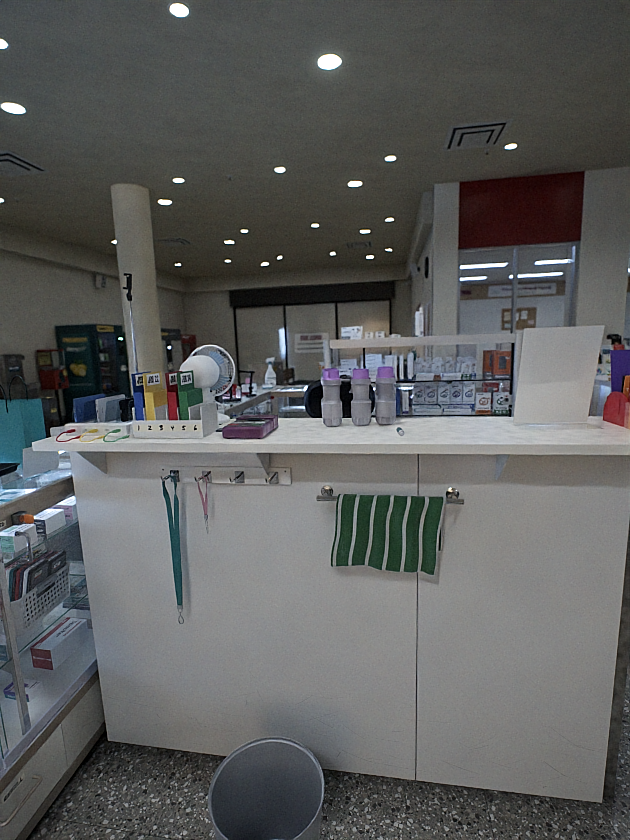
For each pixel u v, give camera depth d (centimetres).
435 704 131.8
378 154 499.0
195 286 1329.1
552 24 297.4
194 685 145.1
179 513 135.0
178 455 131.8
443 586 125.1
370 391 197.8
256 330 1329.2
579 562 117.7
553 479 115.2
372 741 137.6
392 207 700.8
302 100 382.1
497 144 480.9
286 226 792.4
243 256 1045.9
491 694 128.3
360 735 137.9
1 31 285.4
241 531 132.6
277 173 544.5
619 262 580.1
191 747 149.7
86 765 146.2
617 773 137.0
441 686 130.5
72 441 122.4
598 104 404.1
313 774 113.8
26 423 154.3
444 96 383.2
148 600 142.3
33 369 778.3
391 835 122.2
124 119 402.5
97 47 304.8
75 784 139.8
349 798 132.7
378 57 327.1
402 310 1256.3
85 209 655.0
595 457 112.6
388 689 133.6
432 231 627.7
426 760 135.6
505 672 126.5
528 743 129.0
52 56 312.1
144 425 122.1
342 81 356.0
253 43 307.0
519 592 121.8
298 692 138.9
